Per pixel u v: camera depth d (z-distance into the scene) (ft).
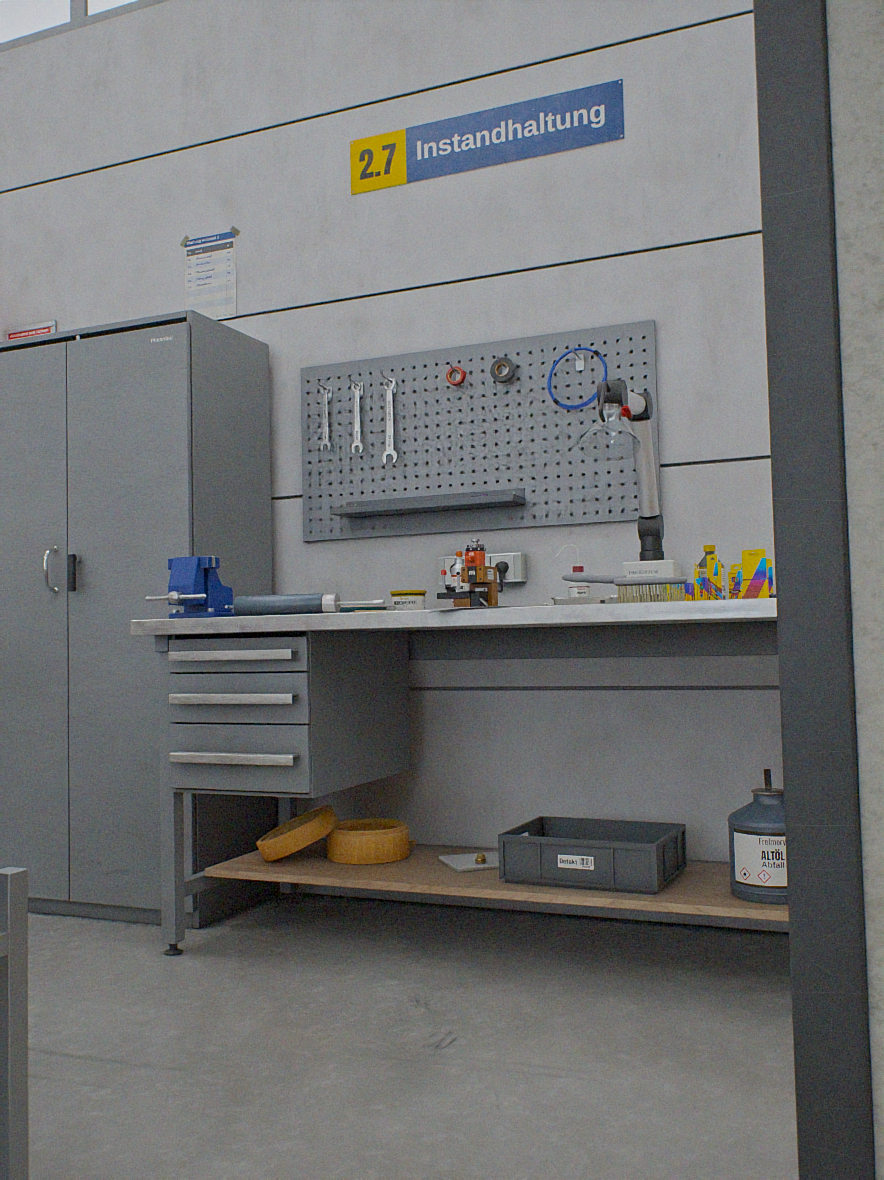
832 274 2.011
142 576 10.370
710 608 7.316
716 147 9.929
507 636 10.237
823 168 2.024
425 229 11.067
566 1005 7.737
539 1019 7.466
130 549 10.439
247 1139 5.757
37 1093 6.415
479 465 10.673
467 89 10.941
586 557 10.266
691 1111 5.973
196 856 10.098
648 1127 5.791
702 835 9.743
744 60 9.858
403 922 10.117
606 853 8.403
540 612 7.789
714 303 9.882
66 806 10.627
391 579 11.067
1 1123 4.838
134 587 10.402
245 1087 6.433
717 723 9.728
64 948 9.500
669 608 7.425
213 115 12.165
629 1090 6.267
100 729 10.499
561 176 10.510
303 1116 6.021
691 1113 5.948
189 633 8.989
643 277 10.151
